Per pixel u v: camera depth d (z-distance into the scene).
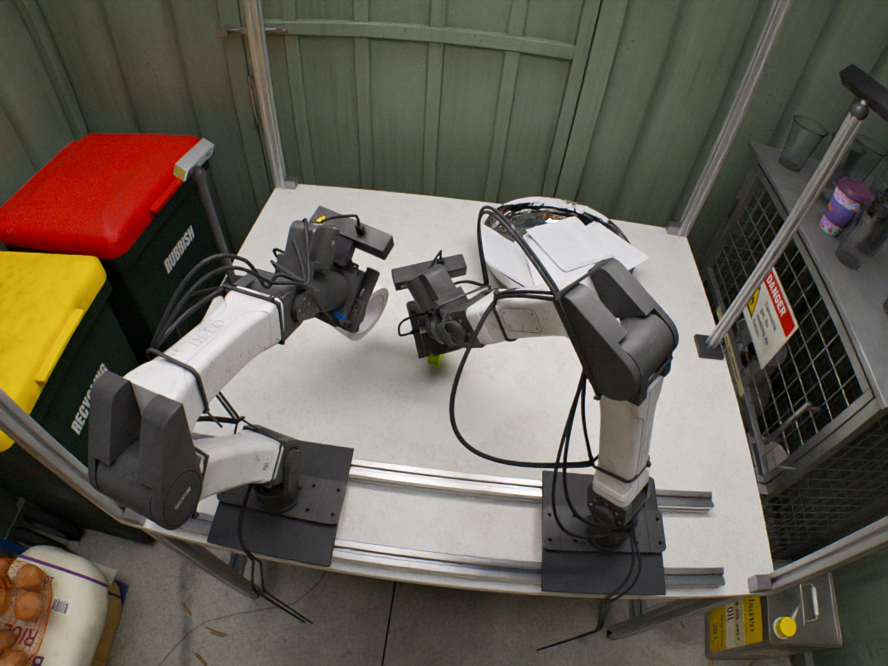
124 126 1.392
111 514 0.682
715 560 0.742
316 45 1.161
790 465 0.909
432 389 0.924
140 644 1.164
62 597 0.947
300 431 0.847
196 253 1.409
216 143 1.418
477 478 0.787
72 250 1.006
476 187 1.463
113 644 1.148
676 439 0.889
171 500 0.376
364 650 1.250
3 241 1.018
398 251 1.156
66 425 0.895
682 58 1.100
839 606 1.118
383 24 1.089
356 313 0.730
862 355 0.712
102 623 0.992
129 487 0.367
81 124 1.359
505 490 0.777
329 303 0.661
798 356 1.587
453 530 0.759
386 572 0.708
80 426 0.948
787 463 0.918
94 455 0.370
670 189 1.381
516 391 0.934
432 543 0.743
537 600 1.376
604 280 0.506
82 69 1.213
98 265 0.945
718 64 1.074
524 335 0.589
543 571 0.691
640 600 1.193
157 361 0.405
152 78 1.244
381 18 1.097
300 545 0.688
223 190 1.561
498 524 0.770
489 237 1.083
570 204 1.224
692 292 1.147
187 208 1.295
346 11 1.087
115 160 1.154
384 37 1.112
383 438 0.852
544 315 0.539
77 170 1.123
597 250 1.110
